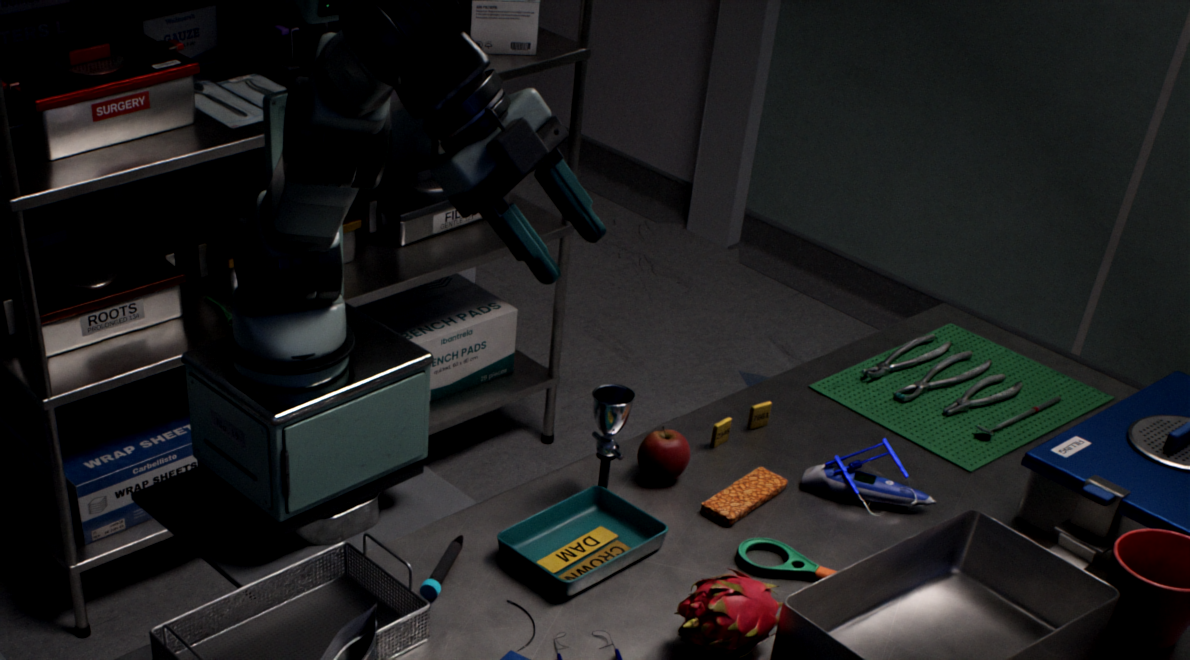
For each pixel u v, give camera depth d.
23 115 2.511
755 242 4.333
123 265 2.840
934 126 3.730
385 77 1.166
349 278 3.005
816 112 3.998
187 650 1.595
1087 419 1.793
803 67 3.978
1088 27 3.335
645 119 4.505
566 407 3.675
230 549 2.010
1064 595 1.604
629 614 1.650
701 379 3.781
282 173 1.577
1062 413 1.974
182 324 2.852
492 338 3.353
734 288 4.168
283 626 1.625
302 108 1.422
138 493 2.112
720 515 1.778
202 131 2.627
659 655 1.596
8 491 3.065
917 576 1.676
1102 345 3.589
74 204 3.033
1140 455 1.732
